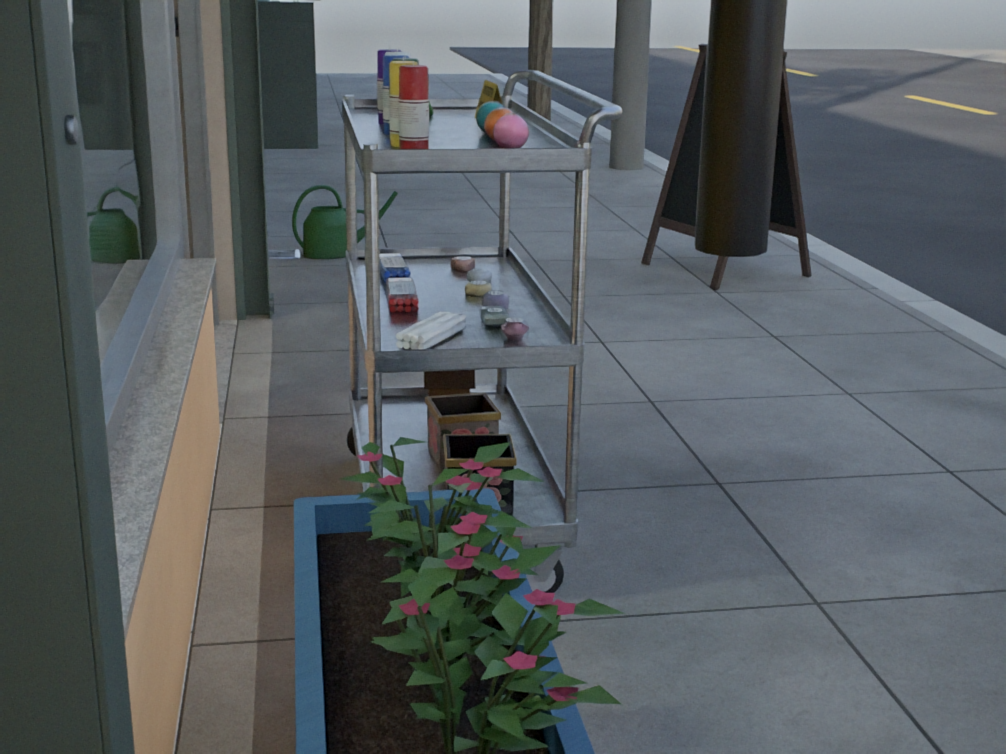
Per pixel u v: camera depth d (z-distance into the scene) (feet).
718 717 6.781
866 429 11.088
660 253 17.816
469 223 19.687
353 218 9.663
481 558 4.525
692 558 8.605
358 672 4.874
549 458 10.316
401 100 7.151
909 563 8.584
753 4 1.434
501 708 4.033
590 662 7.298
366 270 7.090
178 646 6.846
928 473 10.143
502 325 7.813
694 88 16.635
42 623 2.066
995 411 11.598
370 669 4.896
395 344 7.613
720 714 6.808
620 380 12.300
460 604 4.179
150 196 10.295
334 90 40.025
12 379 1.932
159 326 8.327
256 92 13.622
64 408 1.959
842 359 13.078
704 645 7.500
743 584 8.252
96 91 16.007
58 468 1.988
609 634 7.607
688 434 10.901
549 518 8.013
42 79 1.804
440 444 8.710
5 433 1.957
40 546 2.024
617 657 7.355
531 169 7.034
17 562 2.026
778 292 15.765
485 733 4.012
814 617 7.844
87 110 15.726
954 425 11.221
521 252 17.744
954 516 9.339
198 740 6.507
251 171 13.877
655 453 10.458
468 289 8.766
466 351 7.309
